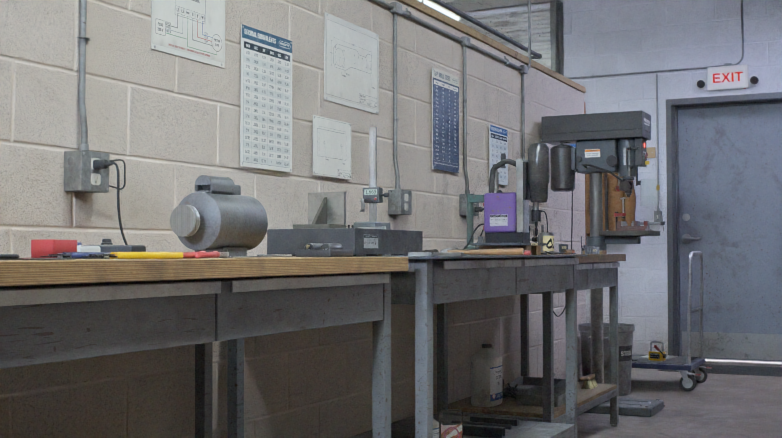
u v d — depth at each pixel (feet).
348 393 12.506
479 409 14.345
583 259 14.823
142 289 5.758
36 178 8.022
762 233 26.431
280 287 7.044
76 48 8.438
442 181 15.175
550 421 13.725
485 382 14.541
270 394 10.965
